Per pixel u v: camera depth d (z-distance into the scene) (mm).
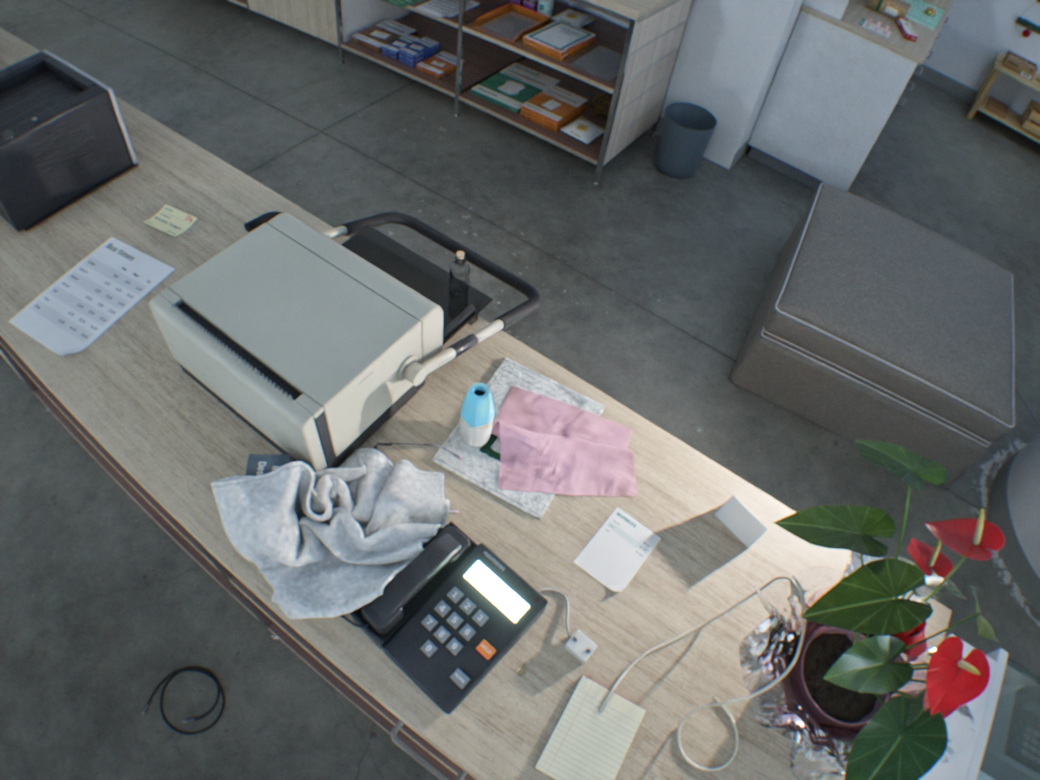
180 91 3396
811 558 1073
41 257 1291
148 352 1176
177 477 1033
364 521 1002
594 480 1120
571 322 2636
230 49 3727
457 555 950
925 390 2109
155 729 1576
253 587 942
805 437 2418
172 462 1048
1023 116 4265
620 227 3038
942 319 2222
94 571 1808
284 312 1018
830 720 778
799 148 3338
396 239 2819
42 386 1584
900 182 3651
